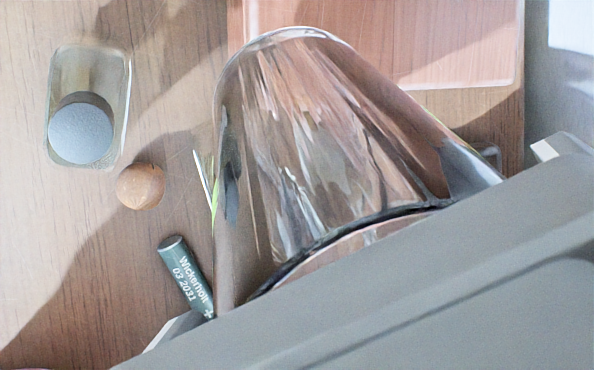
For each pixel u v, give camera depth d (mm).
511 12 341
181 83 401
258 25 322
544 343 75
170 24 393
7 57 382
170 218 419
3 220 402
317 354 95
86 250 415
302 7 323
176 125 407
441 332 87
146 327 433
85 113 288
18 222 404
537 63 479
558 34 451
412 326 92
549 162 107
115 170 407
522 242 90
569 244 88
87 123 289
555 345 74
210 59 401
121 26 388
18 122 391
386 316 94
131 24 389
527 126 503
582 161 104
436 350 84
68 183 404
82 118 288
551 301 81
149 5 388
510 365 75
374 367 88
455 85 346
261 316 112
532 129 497
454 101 433
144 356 123
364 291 101
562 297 80
